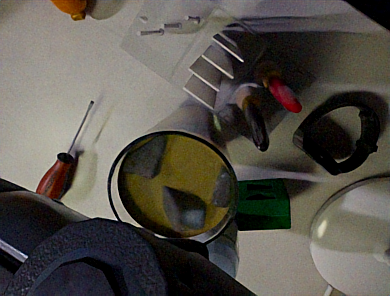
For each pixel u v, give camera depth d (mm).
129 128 369
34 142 385
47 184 373
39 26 342
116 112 365
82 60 349
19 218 50
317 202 379
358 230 362
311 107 344
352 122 345
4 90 368
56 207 54
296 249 401
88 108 351
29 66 356
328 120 347
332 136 352
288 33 323
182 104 355
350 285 388
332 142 354
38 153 390
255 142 199
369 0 1124
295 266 409
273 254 406
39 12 337
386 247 357
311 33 321
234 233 313
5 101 372
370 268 375
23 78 361
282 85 223
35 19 340
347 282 387
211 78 244
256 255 409
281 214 332
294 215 387
